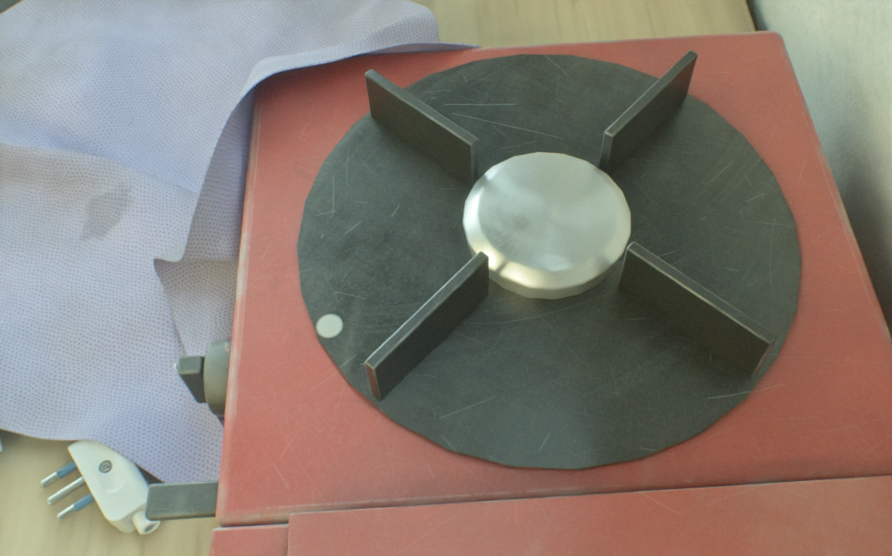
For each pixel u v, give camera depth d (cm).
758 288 36.7
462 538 30.5
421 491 32.7
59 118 50.6
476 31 56.4
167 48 54.8
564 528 30.5
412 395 34.5
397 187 40.1
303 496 32.7
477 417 34.0
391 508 31.1
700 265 37.5
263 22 56.1
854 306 36.4
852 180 46.3
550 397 34.4
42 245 47.3
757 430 33.7
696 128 41.5
